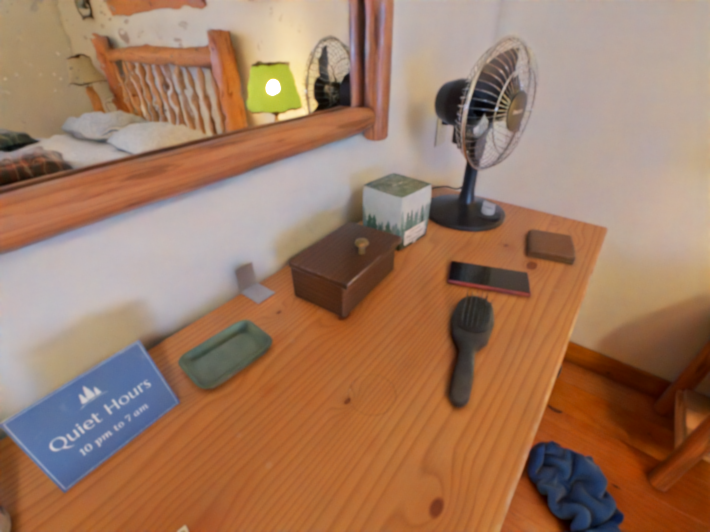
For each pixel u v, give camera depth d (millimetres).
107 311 486
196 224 550
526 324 573
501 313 596
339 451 403
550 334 553
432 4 843
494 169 1418
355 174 838
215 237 587
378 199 737
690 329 1247
